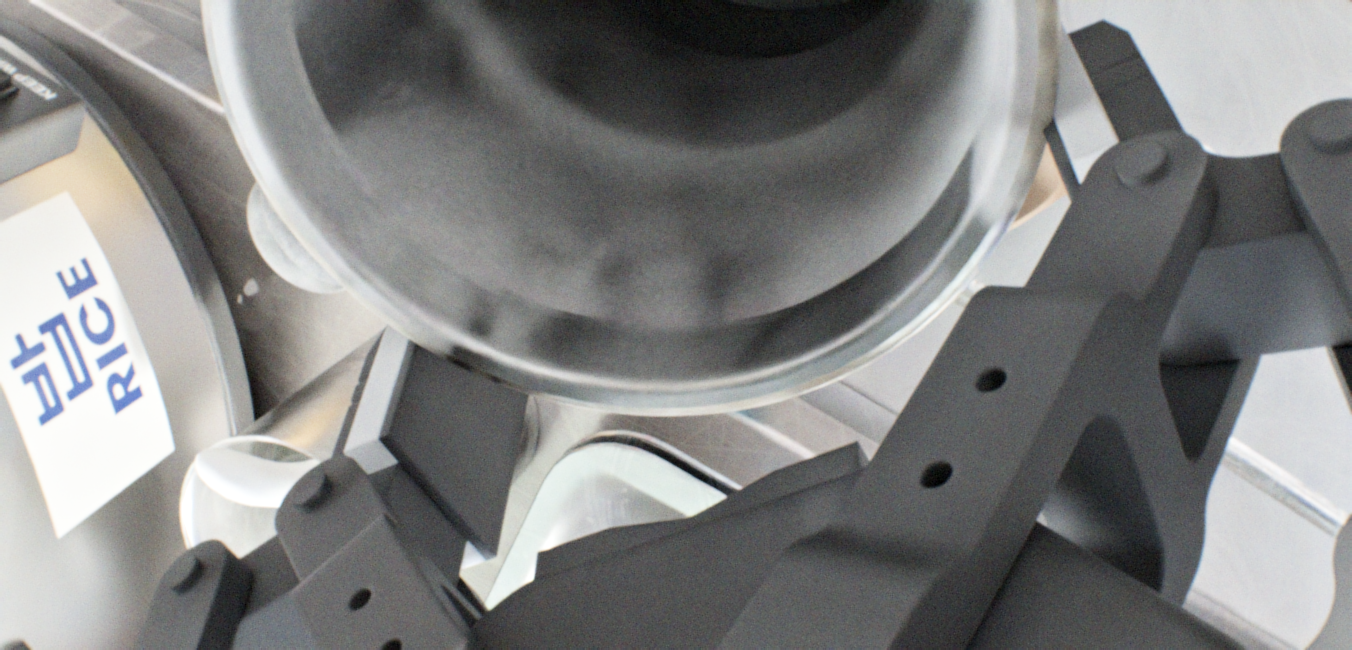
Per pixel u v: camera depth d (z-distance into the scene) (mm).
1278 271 104
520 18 191
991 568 84
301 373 632
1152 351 99
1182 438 111
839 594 82
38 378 481
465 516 153
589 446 541
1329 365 521
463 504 154
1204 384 114
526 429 580
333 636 111
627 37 209
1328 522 542
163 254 565
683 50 215
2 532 452
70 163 536
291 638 142
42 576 474
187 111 599
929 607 80
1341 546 80
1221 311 110
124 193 556
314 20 154
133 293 542
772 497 107
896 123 171
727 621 98
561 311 162
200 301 582
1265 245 103
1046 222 544
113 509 518
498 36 186
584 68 195
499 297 161
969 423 91
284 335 627
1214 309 110
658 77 201
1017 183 127
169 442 554
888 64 177
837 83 186
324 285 176
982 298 101
